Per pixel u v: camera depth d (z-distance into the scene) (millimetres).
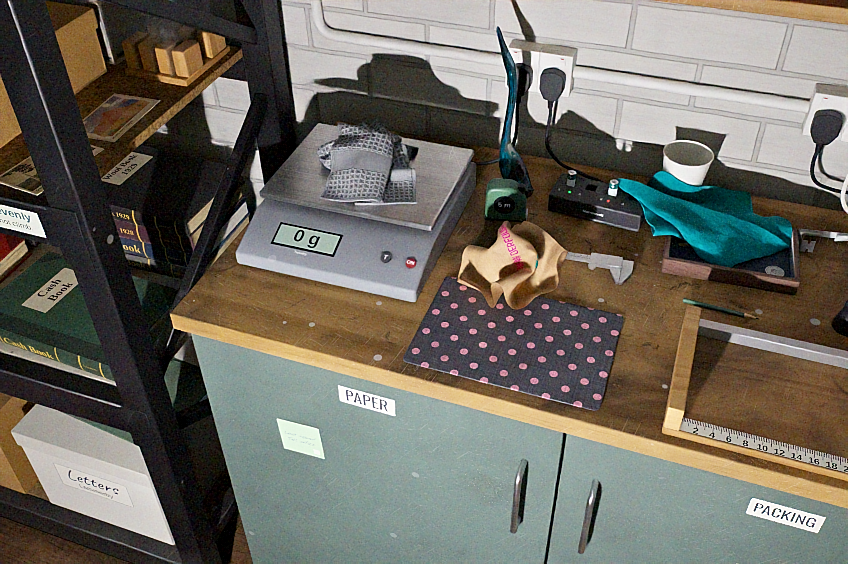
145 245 1711
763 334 1159
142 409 1448
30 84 1044
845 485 1006
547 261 1258
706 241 1311
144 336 1376
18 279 1681
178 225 1630
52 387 1518
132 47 1469
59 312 1606
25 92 1056
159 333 1613
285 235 1309
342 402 1270
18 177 1255
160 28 1526
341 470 1389
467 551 1412
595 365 1156
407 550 1478
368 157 1320
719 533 1158
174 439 1539
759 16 1304
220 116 1814
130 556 1881
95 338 1551
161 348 1484
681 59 1389
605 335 1200
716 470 1053
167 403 1489
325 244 1291
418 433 1253
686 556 1216
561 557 1327
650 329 1211
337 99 1679
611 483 1171
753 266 1307
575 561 1320
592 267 1309
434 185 1340
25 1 992
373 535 1486
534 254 1222
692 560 1217
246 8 1517
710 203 1434
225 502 1871
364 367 1167
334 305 1257
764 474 1029
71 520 1903
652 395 1116
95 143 1329
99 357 1514
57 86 1071
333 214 1327
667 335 1202
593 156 1560
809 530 1092
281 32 1625
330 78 1653
